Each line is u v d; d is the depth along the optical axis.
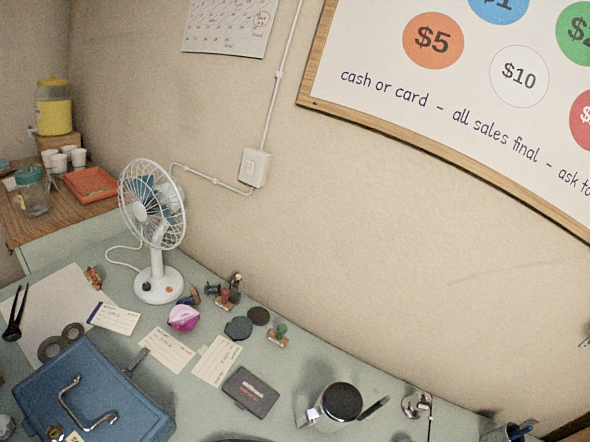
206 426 0.378
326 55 0.383
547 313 0.351
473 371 0.478
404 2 0.286
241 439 0.362
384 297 0.525
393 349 0.565
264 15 0.396
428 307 0.482
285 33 0.402
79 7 0.653
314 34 0.382
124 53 0.617
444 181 0.385
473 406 0.509
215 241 0.712
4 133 0.721
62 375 0.286
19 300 0.414
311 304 0.631
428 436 0.432
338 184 0.481
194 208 0.703
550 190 0.288
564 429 0.381
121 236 0.754
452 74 0.305
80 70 0.786
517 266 0.363
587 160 0.238
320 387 0.516
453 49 0.287
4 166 0.681
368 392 0.526
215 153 0.592
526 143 0.286
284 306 0.680
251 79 0.474
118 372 0.337
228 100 0.518
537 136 0.273
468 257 0.407
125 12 0.551
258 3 0.389
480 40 0.260
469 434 0.440
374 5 0.309
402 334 0.537
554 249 0.316
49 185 0.652
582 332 0.316
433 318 0.485
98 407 0.275
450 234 0.411
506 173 0.320
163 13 0.496
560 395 0.370
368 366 0.596
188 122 0.596
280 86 0.453
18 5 0.504
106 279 0.588
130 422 0.278
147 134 0.692
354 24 0.338
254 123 0.512
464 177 0.365
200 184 0.656
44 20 0.628
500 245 0.369
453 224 0.402
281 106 0.470
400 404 0.508
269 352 0.568
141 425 0.282
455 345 0.480
